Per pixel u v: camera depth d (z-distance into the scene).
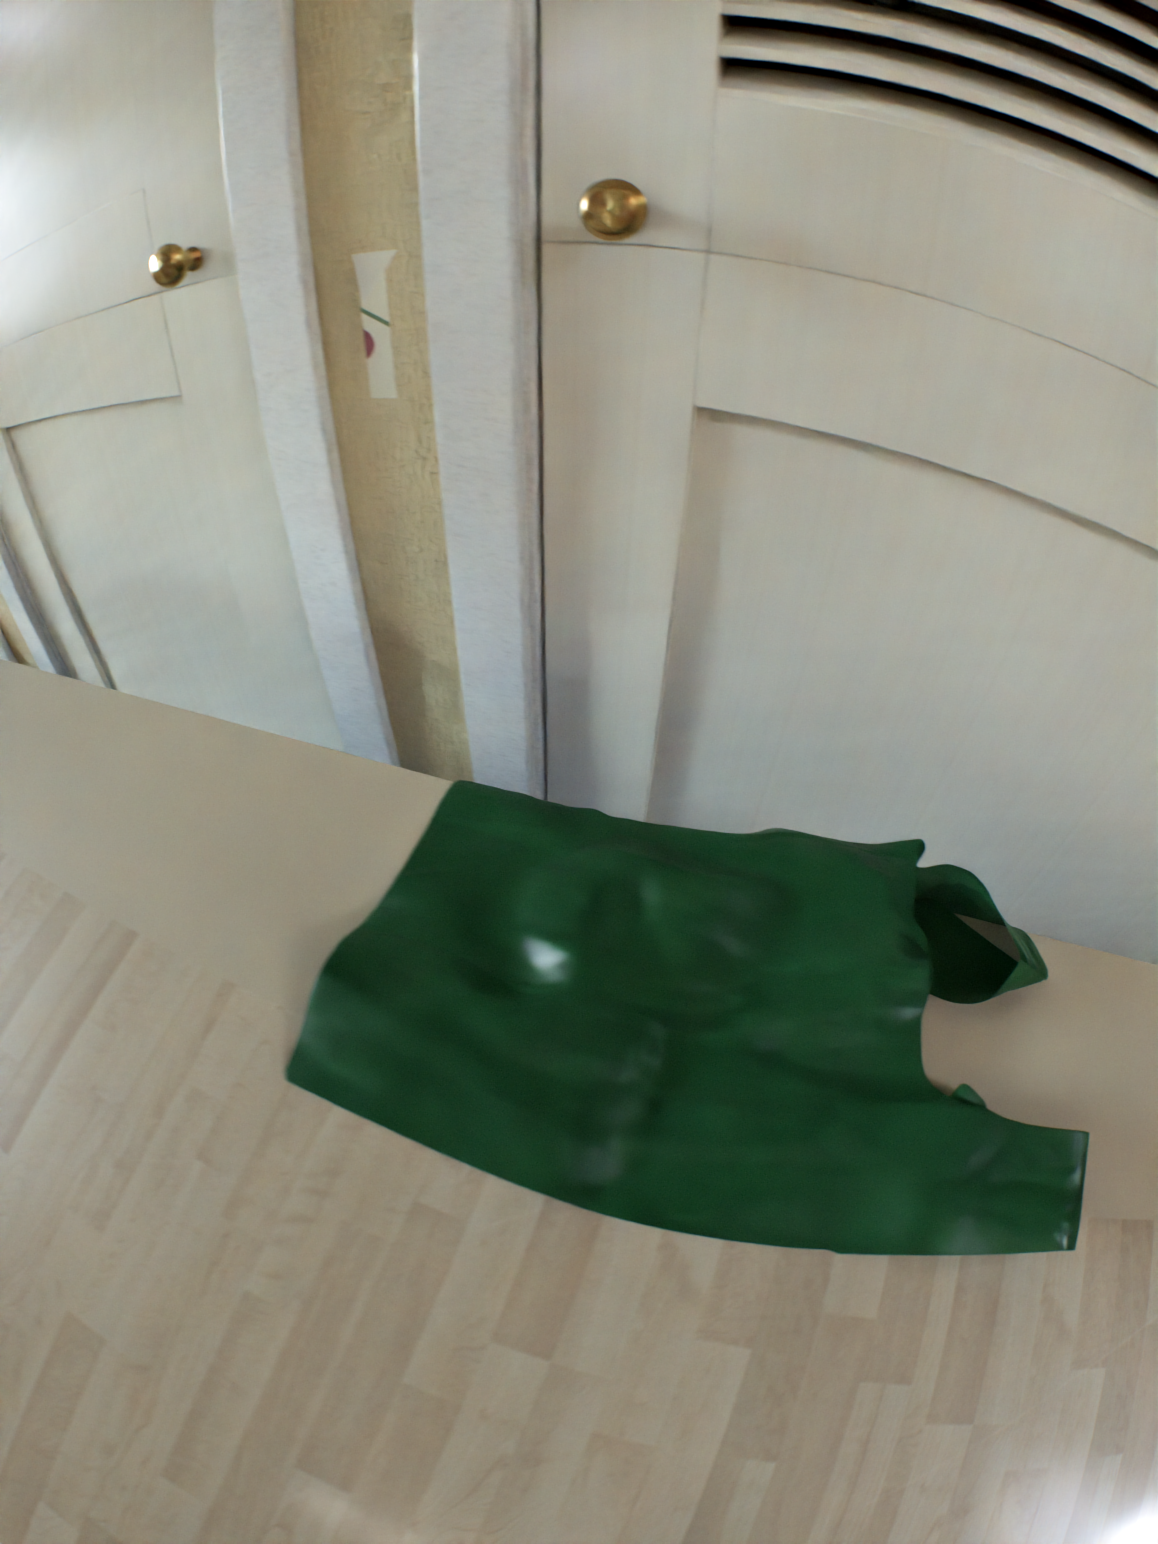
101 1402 0.152
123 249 0.324
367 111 0.235
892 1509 0.134
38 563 0.637
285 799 0.364
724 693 0.480
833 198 0.221
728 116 0.204
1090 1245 0.194
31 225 0.313
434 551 0.463
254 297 0.330
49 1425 0.137
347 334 0.353
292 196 0.273
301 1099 0.254
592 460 0.377
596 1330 0.197
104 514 0.553
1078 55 0.321
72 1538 0.101
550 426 0.369
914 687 0.416
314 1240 0.215
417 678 0.564
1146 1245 0.186
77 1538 0.102
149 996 0.280
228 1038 0.270
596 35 0.184
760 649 0.443
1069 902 0.489
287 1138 0.243
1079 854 0.451
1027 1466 0.132
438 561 0.468
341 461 0.428
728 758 0.523
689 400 0.330
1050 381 0.241
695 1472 0.157
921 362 0.266
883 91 0.179
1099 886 0.463
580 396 0.349
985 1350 0.174
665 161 0.232
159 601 0.623
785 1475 0.152
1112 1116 0.233
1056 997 0.279
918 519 0.336
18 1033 0.258
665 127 0.218
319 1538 0.131
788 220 0.238
